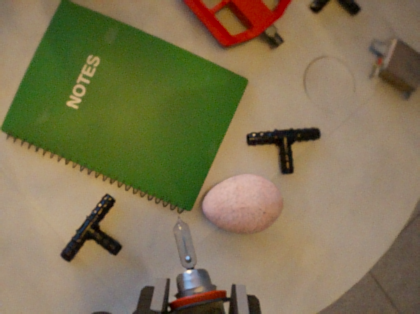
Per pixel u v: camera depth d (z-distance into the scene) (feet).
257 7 1.664
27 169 1.710
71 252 1.718
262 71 1.782
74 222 1.756
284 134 1.769
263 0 1.748
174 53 1.692
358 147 1.870
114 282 1.803
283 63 1.789
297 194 1.858
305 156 1.844
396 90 1.865
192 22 1.724
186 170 1.750
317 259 1.901
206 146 1.749
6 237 1.728
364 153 1.876
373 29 1.821
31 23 1.644
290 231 1.871
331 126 1.844
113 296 1.809
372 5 1.808
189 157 1.745
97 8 1.671
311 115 1.828
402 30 1.838
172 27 1.717
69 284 1.781
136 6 1.689
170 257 1.820
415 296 3.901
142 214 1.787
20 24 1.639
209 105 1.732
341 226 1.899
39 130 1.662
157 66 1.690
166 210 1.797
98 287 1.797
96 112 1.682
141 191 1.772
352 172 1.879
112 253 1.744
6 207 1.715
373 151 1.881
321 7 1.730
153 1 1.695
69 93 1.660
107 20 1.645
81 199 1.750
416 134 1.900
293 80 1.802
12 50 1.648
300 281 1.902
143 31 1.667
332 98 1.831
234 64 1.765
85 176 1.742
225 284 1.861
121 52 1.667
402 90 1.847
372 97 1.854
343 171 1.873
